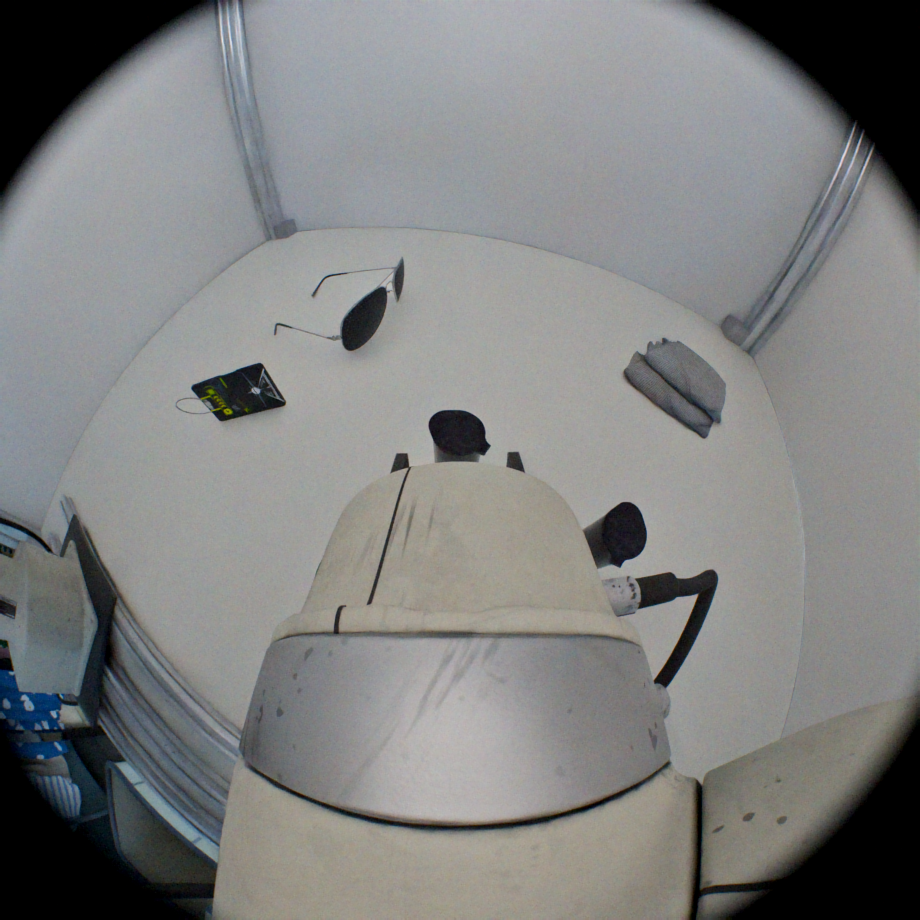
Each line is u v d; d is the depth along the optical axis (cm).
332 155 30.5
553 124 20.3
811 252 12.0
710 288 31.1
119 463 20.3
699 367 25.3
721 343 32.8
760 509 19.8
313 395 24.0
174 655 13.0
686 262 30.1
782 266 18.9
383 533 5.8
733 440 23.6
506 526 5.8
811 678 8.7
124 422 23.0
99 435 22.1
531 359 26.5
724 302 31.4
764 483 21.2
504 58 11.8
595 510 19.9
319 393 24.1
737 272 25.7
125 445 21.4
